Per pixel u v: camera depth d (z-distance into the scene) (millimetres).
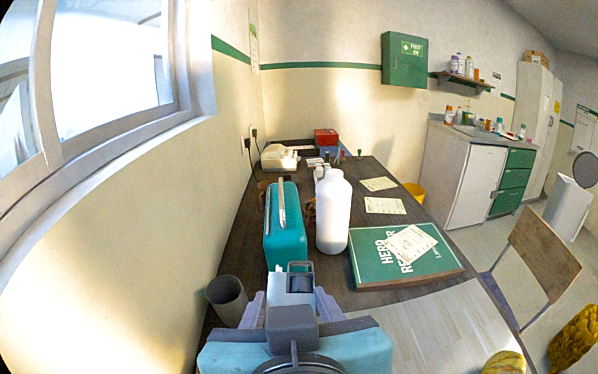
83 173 175
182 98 508
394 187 864
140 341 169
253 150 1140
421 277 421
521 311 753
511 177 1385
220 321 365
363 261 488
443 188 1586
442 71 1415
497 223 1632
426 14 1229
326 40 1366
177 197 345
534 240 468
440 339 292
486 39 1276
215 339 117
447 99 1616
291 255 390
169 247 300
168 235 303
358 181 924
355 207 742
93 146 219
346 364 98
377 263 478
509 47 1271
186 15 400
